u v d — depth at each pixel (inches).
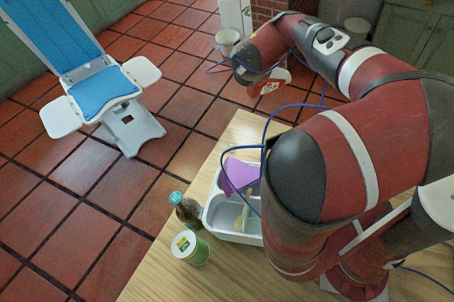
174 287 29.86
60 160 72.12
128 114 81.07
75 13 61.31
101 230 60.29
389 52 84.75
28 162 71.88
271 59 23.37
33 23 56.48
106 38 108.58
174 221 34.52
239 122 44.95
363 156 8.42
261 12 74.94
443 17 69.70
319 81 90.81
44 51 59.70
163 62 98.44
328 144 8.58
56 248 58.08
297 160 8.42
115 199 64.90
